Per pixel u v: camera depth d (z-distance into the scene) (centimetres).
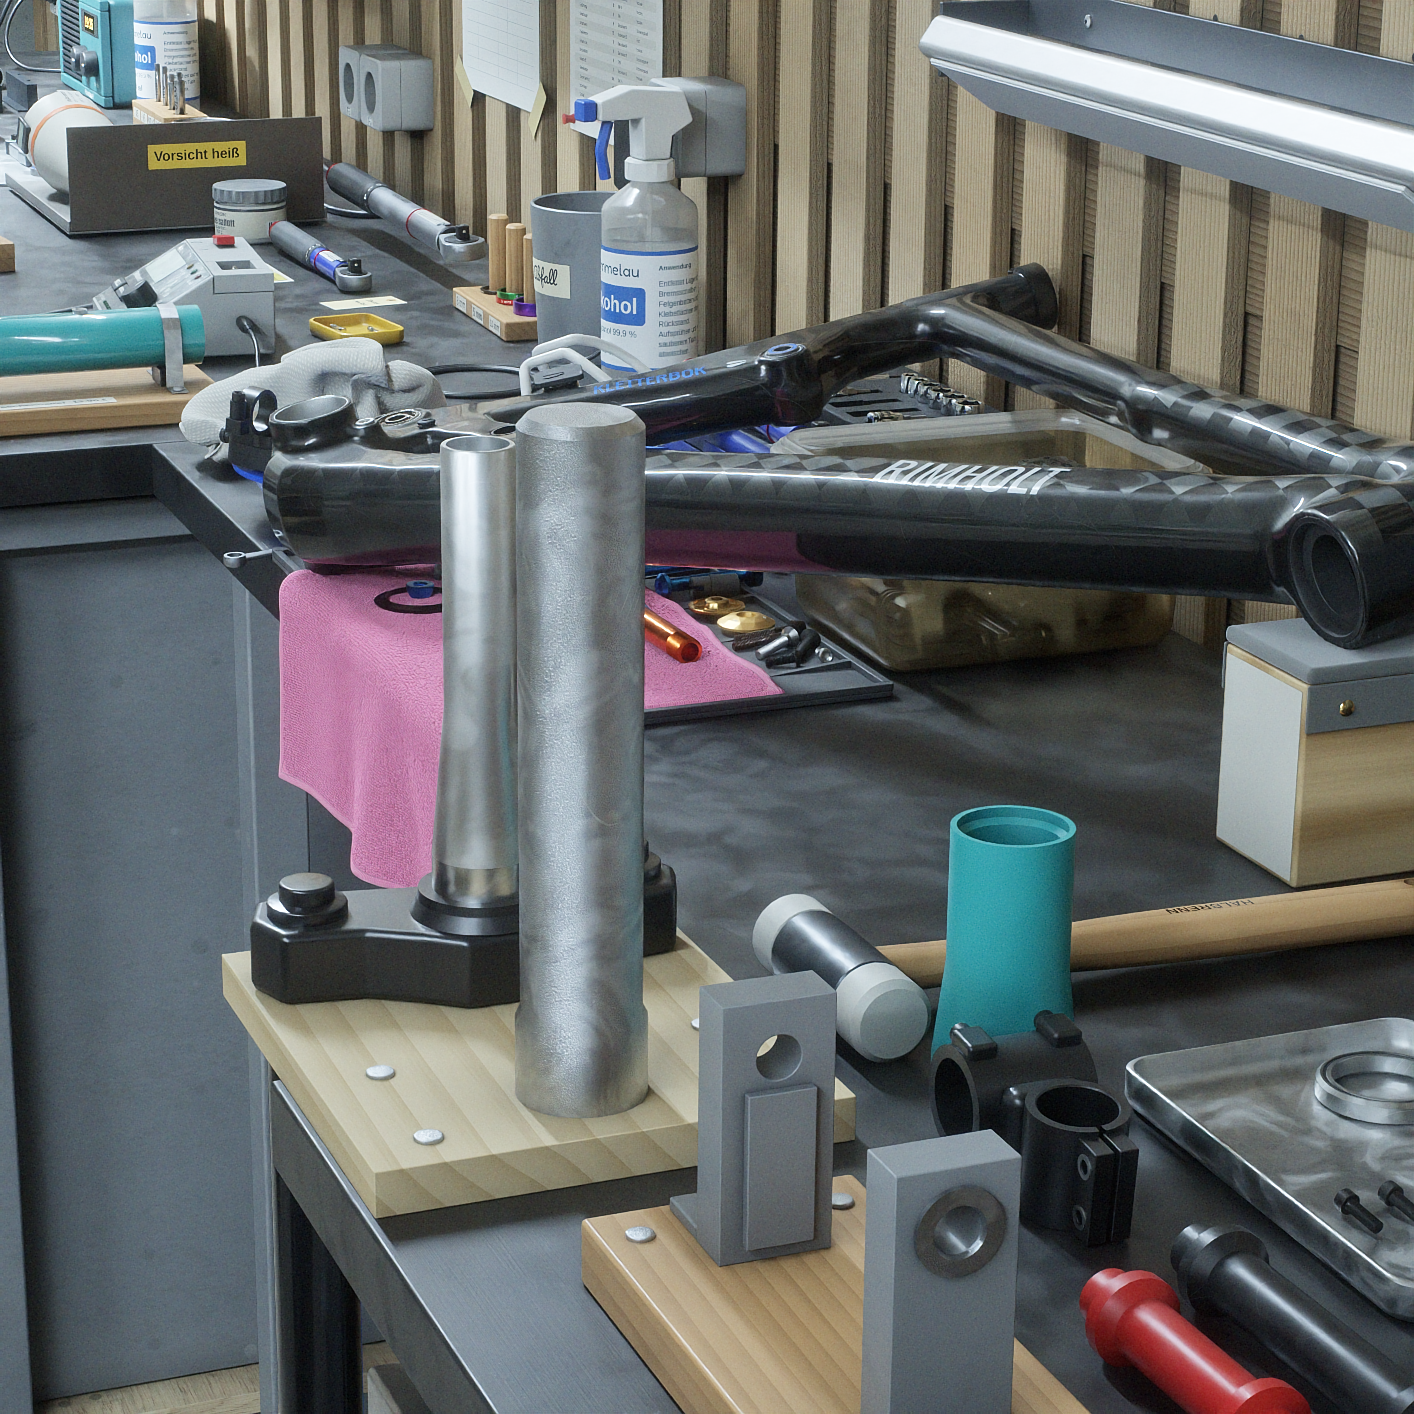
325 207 312.5
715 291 258.1
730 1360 104.1
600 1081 121.9
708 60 252.5
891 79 226.6
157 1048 250.3
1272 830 151.3
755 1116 108.3
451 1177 119.0
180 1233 255.4
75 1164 250.5
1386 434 172.6
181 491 221.9
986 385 215.0
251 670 229.2
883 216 230.9
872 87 227.0
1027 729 171.7
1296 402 180.4
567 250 252.5
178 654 242.1
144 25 374.9
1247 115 167.1
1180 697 177.2
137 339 235.5
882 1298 97.4
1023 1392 102.4
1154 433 175.4
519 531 117.2
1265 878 151.6
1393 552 147.0
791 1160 109.3
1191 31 185.7
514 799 131.2
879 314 200.0
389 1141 120.2
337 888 252.0
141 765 243.4
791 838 155.9
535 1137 120.6
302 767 196.3
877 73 226.8
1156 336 196.5
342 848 251.2
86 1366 255.7
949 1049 121.8
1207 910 141.0
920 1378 98.0
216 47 392.4
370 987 132.2
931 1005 137.2
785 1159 109.2
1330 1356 105.3
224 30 392.2
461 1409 109.0
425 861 175.0
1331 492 151.2
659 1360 107.2
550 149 290.2
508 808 131.0
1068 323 205.0
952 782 163.7
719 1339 105.3
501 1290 113.4
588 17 275.1
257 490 217.2
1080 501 159.1
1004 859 124.7
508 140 298.5
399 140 328.3
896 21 221.4
